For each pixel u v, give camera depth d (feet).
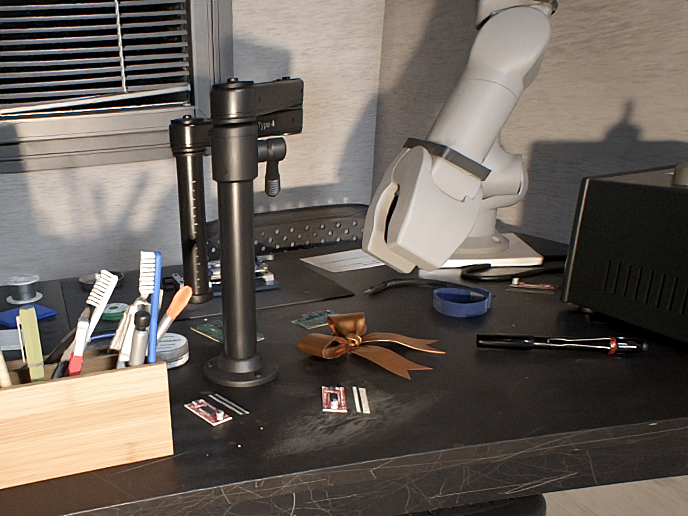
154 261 1.575
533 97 3.867
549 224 3.849
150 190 5.341
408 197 2.232
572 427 1.778
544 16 2.250
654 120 3.215
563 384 2.007
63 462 1.693
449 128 2.295
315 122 5.425
